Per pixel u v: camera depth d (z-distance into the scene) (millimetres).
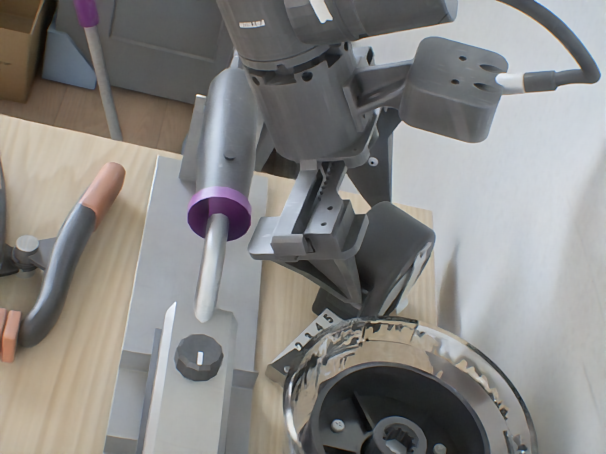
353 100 565
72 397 585
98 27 2025
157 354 581
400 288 661
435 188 857
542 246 591
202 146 622
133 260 664
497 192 693
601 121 546
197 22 2024
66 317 622
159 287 648
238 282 666
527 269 606
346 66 561
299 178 579
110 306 635
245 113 641
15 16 2192
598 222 522
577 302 526
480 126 542
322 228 553
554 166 599
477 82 545
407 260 630
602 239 513
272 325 654
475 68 552
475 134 546
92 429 574
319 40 534
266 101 566
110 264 657
